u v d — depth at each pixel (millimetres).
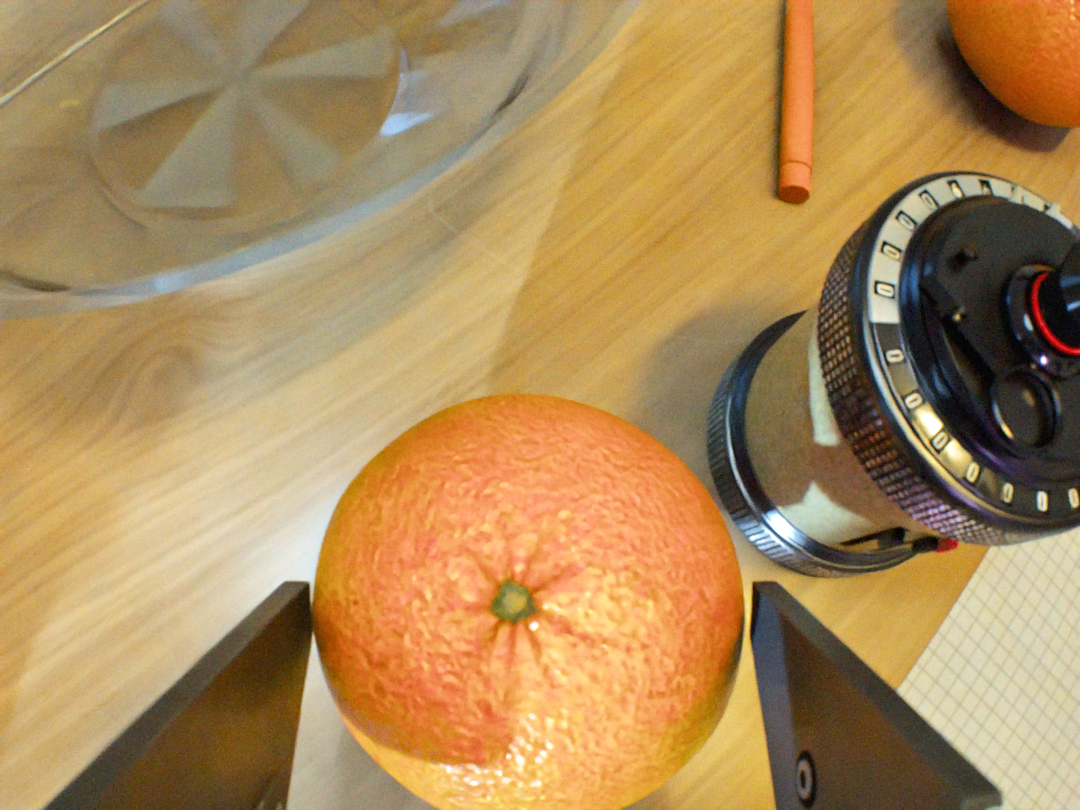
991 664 179
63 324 182
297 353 185
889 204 119
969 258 107
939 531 118
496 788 104
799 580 181
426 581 105
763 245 206
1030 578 186
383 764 116
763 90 221
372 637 106
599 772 104
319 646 119
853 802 81
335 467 179
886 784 73
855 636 178
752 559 182
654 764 109
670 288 199
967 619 182
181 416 178
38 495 169
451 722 102
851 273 116
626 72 218
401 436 129
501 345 191
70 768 152
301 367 185
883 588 182
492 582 105
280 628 112
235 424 179
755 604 127
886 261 114
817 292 203
